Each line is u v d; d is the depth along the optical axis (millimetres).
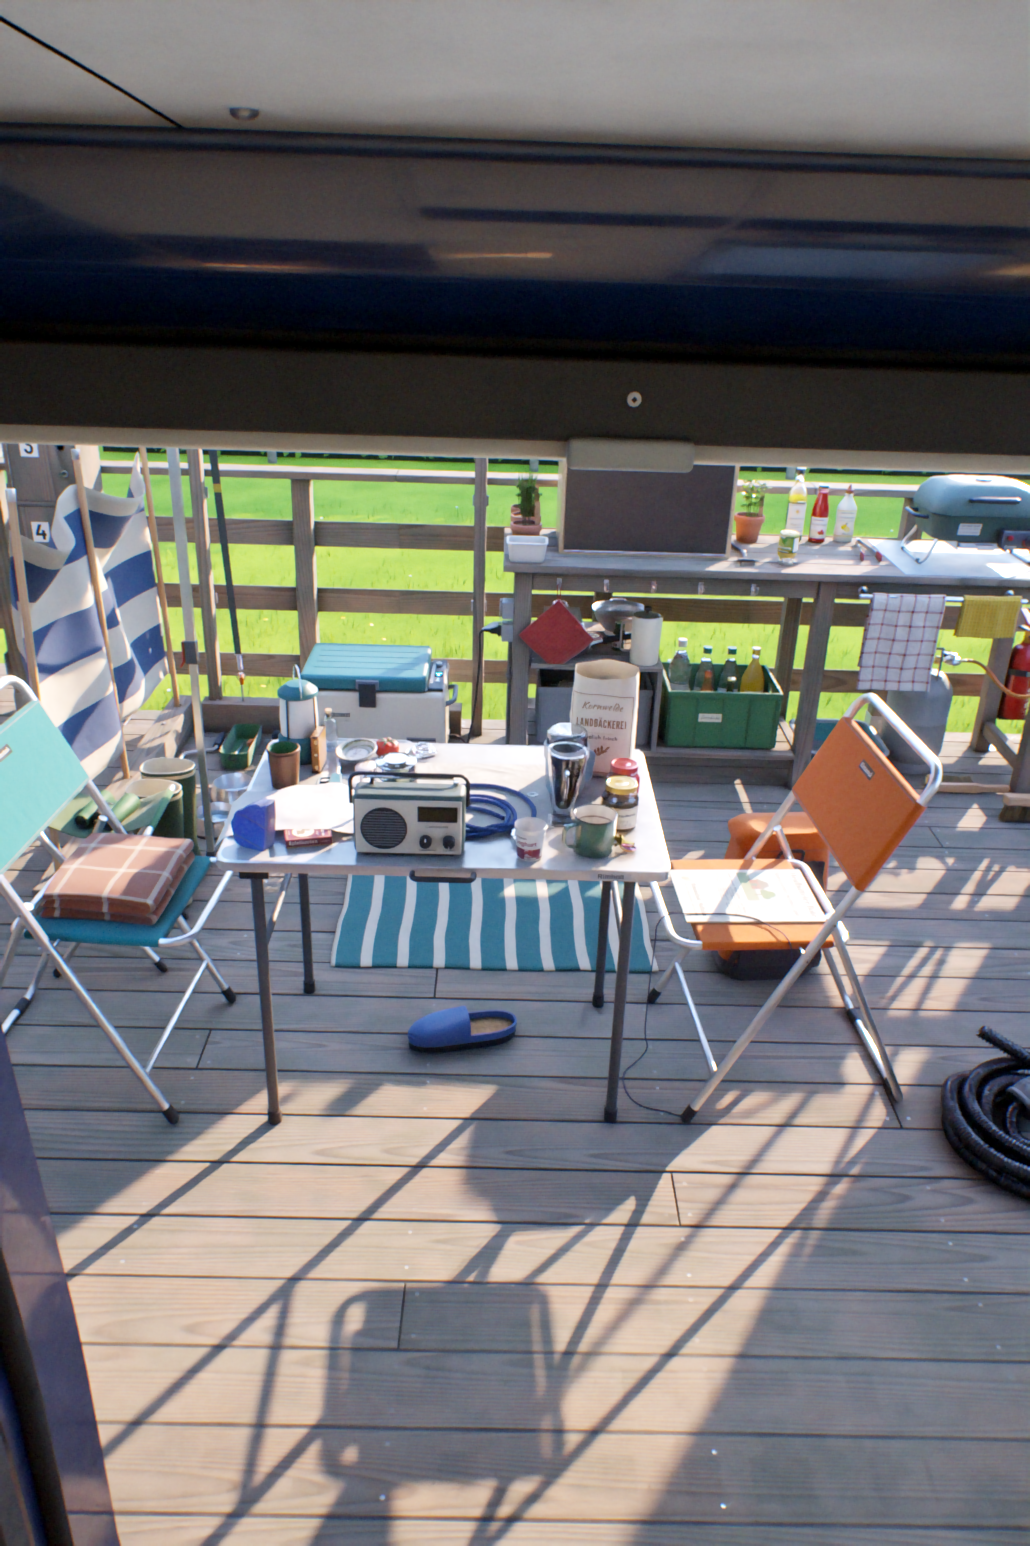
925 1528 1836
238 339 457
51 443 483
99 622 3658
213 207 411
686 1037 2930
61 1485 950
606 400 462
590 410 464
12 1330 843
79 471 3452
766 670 4335
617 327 447
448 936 3306
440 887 3549
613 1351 2105
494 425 467
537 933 3335
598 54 271
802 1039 2937
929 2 217
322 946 3248
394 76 304
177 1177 2453
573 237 418
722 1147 2582
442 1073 2779
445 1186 2453
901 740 4358
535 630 3960
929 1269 2294
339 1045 2860
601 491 3904
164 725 4312
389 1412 1984
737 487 4270
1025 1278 2282
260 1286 2209
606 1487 1877
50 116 384
